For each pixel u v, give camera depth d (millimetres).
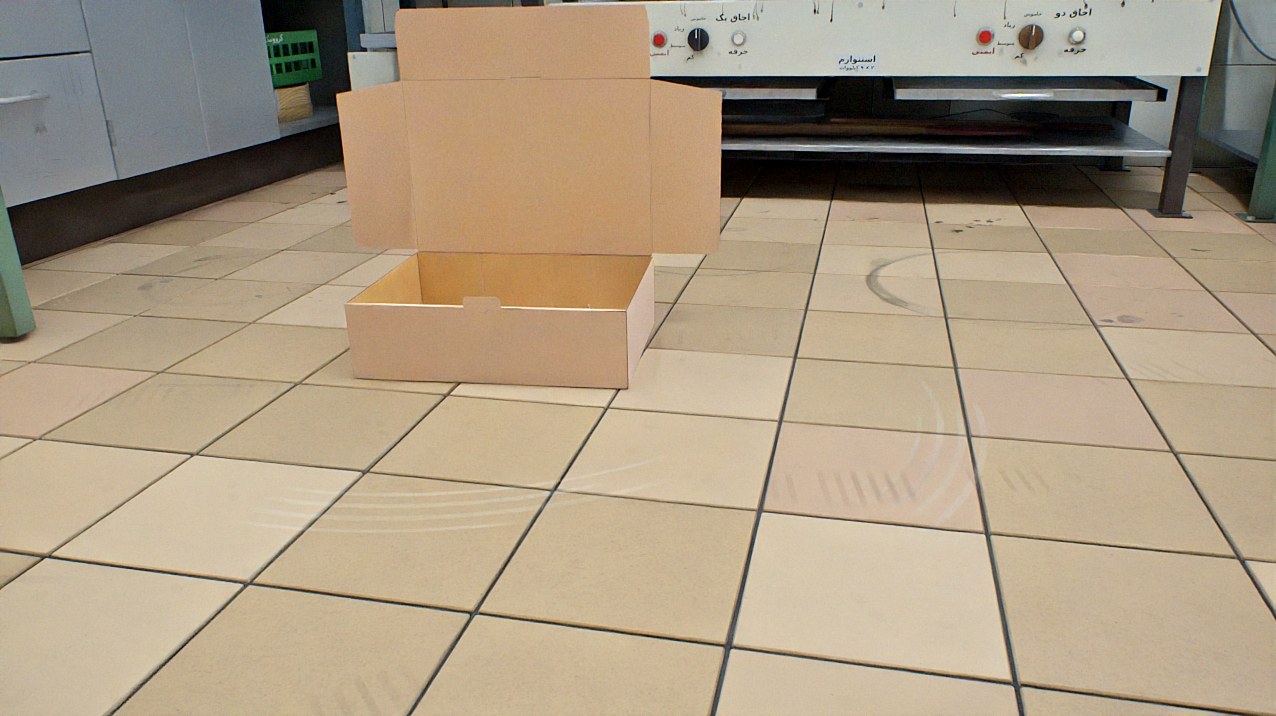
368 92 1335
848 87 2572
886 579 782
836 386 1160
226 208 2205
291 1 2825
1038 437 1019
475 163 1349
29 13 1659
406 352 1188
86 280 1663
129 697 672
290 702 660
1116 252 1703
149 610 762
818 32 1975
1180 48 1837
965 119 2412
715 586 777
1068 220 1937
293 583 793
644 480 948
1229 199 2090
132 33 1891
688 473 960
